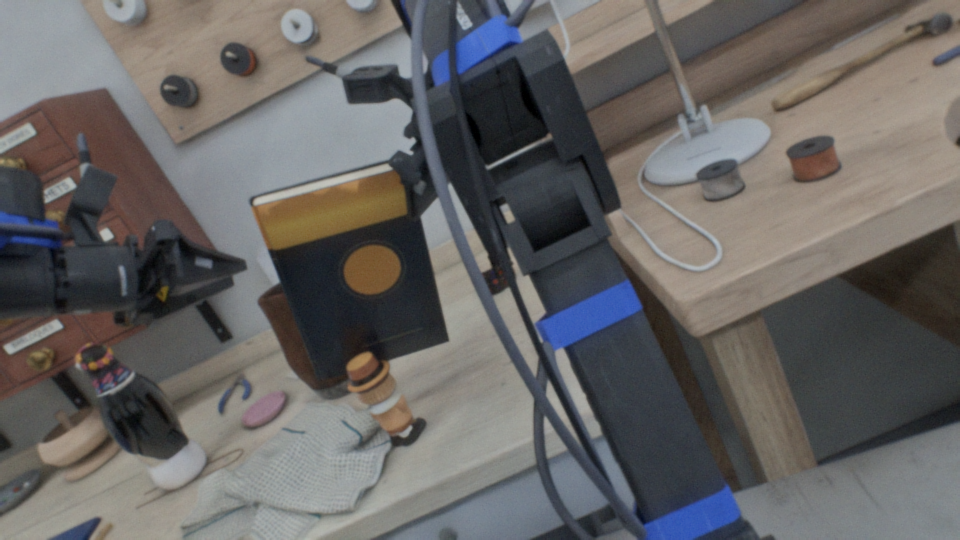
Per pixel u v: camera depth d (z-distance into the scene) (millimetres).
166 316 610
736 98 1043
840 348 1356
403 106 1128
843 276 928
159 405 907
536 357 794
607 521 1470
